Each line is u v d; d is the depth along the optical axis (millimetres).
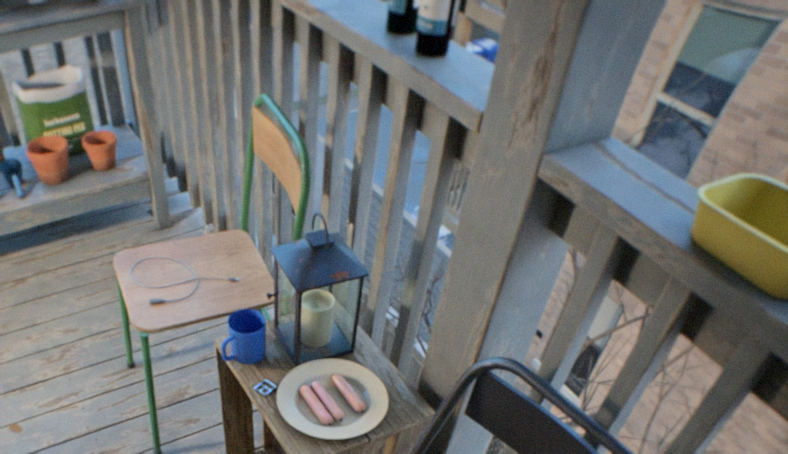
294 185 1512
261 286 1721
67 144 2354
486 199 1082
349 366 1450
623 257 962
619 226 868
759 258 733
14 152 2581
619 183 891
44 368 2182
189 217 2707
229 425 1786
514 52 910
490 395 1150
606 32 826
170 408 2072
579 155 936
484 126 1022
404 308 1490
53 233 2647
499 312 1185
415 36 1205
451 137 1168
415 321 1512
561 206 1032
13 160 2408
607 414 1058
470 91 1060
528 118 936
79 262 2534
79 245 2595
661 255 826
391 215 1410
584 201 905
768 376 821
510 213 1045
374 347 1514
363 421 1356
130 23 2046
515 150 984
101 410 2068
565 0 808
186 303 1682
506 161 1009
